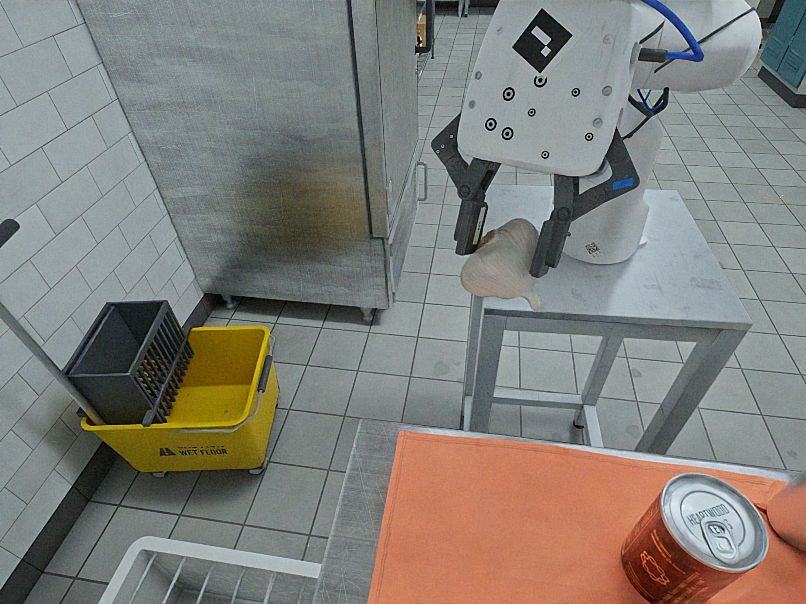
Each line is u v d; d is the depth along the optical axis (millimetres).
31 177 1179
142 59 1332
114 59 1345
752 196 2601
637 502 500
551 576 451
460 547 472
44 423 1277
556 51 288
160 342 1292
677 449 1528
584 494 508
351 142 1404
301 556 1325
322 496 1447
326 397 1711
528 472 527
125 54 1330
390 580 453
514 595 441
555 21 285
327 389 1737
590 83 285
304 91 1322
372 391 1725
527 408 1655
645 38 617
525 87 301
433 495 511
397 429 572
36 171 1191
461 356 1833
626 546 450
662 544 383
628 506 497
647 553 406
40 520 1292
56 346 1293
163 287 1718
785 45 3509
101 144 1385
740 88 3736
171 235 1738
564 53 286
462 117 328
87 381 1157
